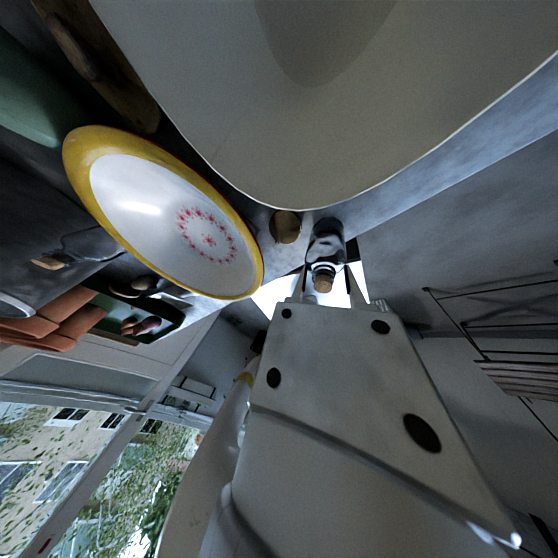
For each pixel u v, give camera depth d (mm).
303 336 71
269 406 57
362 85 108
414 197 150
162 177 168
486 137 126
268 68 119
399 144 93
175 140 170
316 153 117
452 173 138
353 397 55
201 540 181
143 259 253
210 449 223
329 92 118
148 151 138
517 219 799
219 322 2371
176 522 190
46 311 418
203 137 109
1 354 1237
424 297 1167
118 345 1505
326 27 110
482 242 874
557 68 111
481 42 82
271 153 121
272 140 121
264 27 115
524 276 952
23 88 145
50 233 248
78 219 270
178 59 103
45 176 253
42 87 149
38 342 510
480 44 82
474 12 84
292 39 115
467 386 1145
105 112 176
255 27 114
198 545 180
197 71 106
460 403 1123
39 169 247
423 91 91
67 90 161
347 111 111
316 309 80
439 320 1282
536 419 998
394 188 148
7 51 143
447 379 1199
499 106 119
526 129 123
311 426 52
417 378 56
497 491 955
